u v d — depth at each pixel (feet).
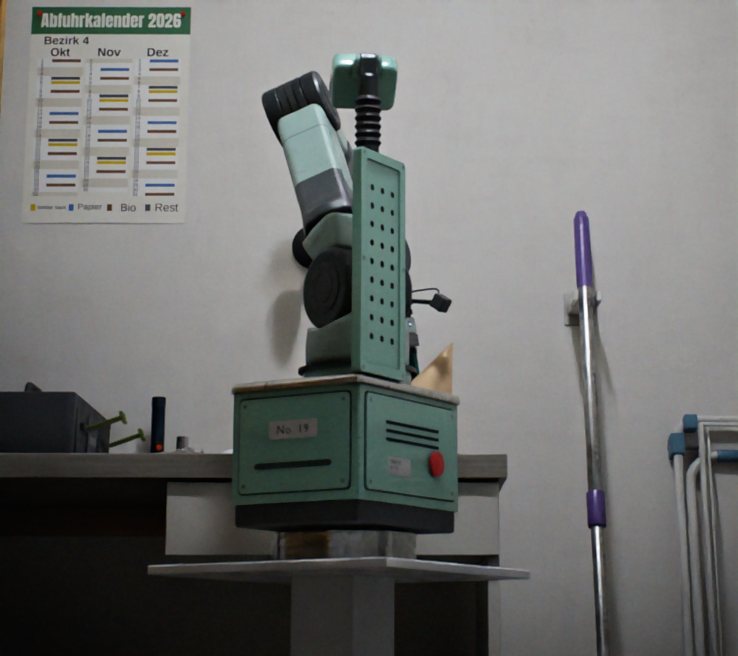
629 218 11.696
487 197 11.720
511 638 11.089
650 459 11.344
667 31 11.987
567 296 11.556
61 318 11.517
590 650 11.077
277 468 8.244
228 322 11.520
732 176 11.765
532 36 11.971
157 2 12.004
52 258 11.605
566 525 11.247
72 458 9.587
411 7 12.010
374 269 8.338
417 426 8.464
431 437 8.553
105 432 10.974
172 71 11.890
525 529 11.240
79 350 11.471
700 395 11.438
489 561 9.579
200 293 11.561
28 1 11.998
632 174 11.763
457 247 11.643
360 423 8.097
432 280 11.592
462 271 11.607
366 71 8.563
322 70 11.906
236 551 9.522
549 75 11.911
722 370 11.476
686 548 11.009
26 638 11.066
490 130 11.822
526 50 11.949
